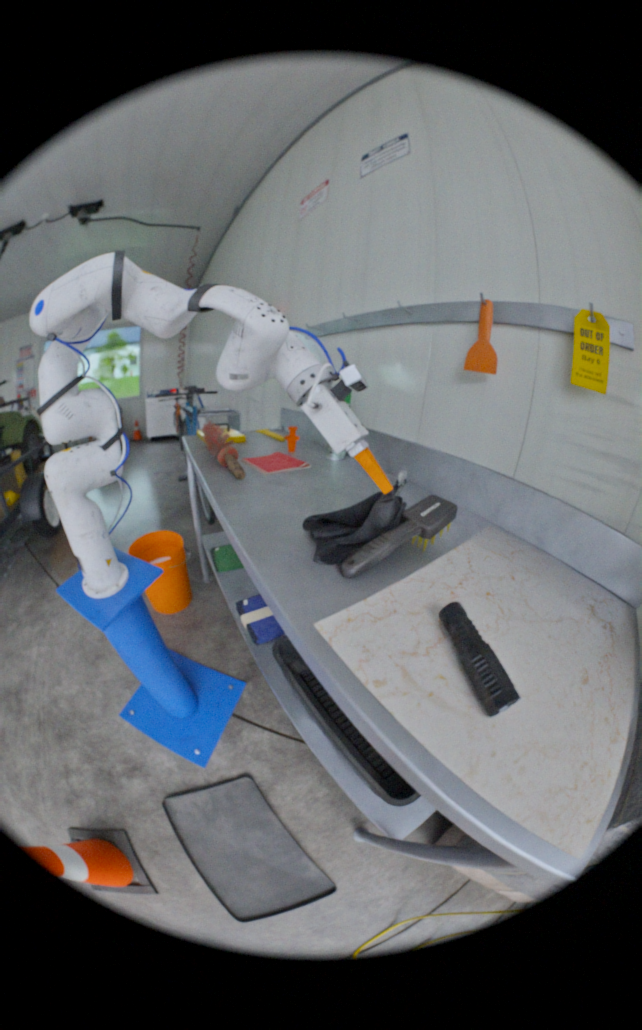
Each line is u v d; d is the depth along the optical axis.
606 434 0.285
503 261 0.330
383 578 0.351
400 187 0.407
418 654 0.234
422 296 0.560
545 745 0.106
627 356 0.189
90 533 0.381
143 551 1.215
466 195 0.279
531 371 0.396
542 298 0.303
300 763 0.627
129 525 1.903
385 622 0.276
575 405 0.331
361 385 0.362
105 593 0.419
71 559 1.361
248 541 0.406
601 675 0.146
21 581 0.991
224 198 1.390
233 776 0.540
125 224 1.286
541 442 0.421
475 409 0.543
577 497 0.366
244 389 0.364
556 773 0.072
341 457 0.890
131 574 0.503
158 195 1.004
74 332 0.234
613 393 0.247
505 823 0.052
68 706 0.528
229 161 0.787
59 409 0.276
